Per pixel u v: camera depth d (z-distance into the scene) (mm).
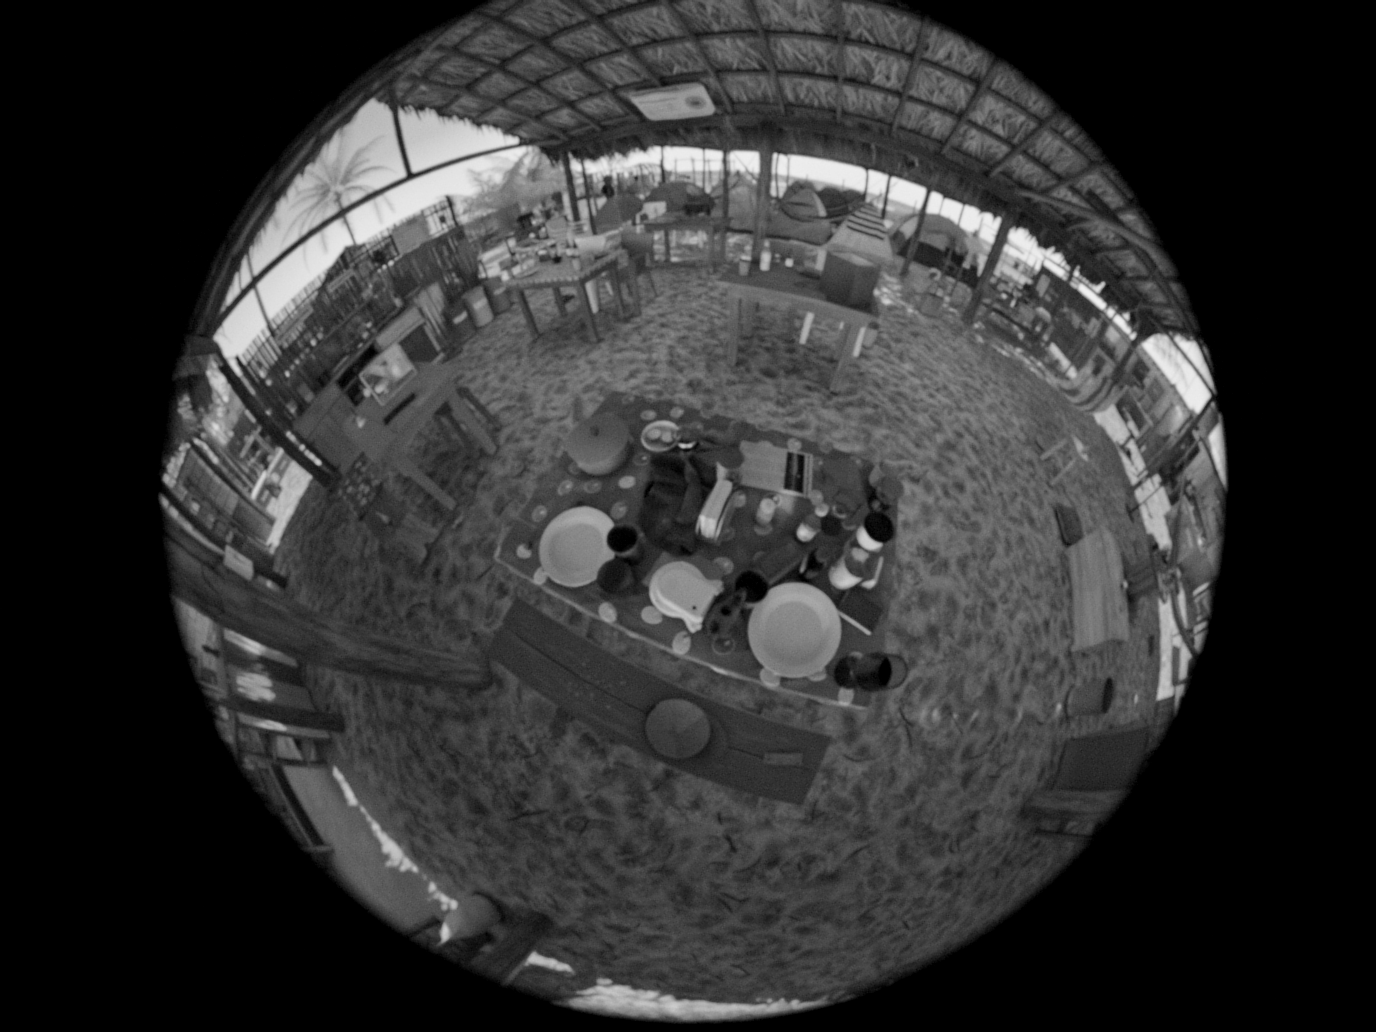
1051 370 2920
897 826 684
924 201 2739
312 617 368
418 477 1411
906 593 1372
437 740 956
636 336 2721
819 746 719
